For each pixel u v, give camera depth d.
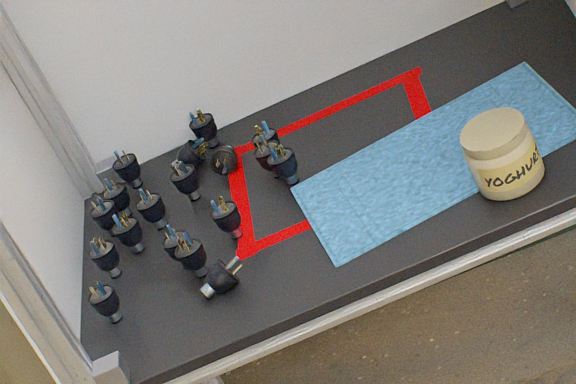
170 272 2.289
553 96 2.220
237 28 2.507
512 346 2.955
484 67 2.379
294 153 2.417
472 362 2.967
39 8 2.458
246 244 2.261
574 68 2.265
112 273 2.338
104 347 2.202
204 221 2.367
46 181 2.423
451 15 2.531
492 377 2.908
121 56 2.512
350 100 2.477
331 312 2.081
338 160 2.342
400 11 2.519
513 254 3.185
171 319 2.186
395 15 2.521
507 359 2.931
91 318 2.280
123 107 2.558
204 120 2.522
